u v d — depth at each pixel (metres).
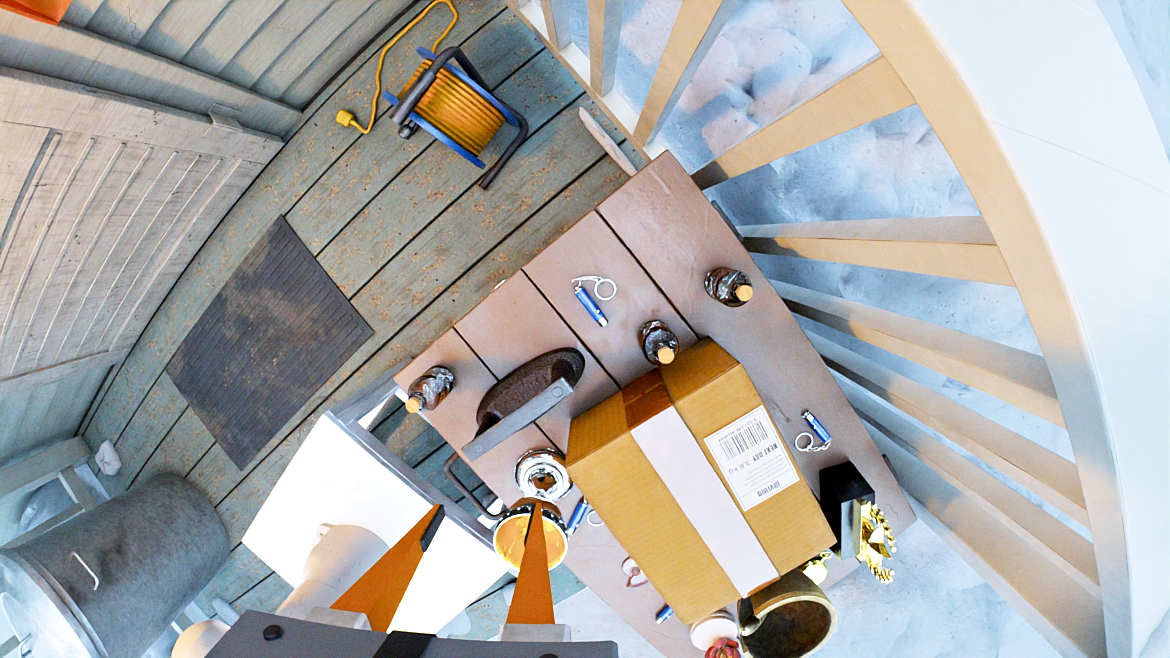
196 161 0.847
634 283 0.558
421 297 1.106
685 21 0.363
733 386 0.437
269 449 1.199
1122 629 0.167
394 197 1.077
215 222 1.078
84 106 0.502
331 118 1.058
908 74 0.151
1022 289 0.162
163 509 1.085
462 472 1.165
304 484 0.740
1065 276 0.133
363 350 1.135
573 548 0.613
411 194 1.073
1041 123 0.125
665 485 0.456
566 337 0.572
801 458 0.576
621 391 0.568
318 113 1.058
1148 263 0.127
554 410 0.586
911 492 0.632
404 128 0.782
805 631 0.489
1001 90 0.125
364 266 1.104
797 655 0.463
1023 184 0.131
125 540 0.909
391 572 0.167
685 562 0.467
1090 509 0.174
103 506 0.970
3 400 0.815
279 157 1.079
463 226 1.077
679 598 0.475
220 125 0.806
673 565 0.468
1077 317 0.136
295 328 1.133
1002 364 0.282
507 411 0.563
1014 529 0.371
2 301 0.597
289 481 0.741
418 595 0.758
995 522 0.470
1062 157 0.126
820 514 0.451
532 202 1.060
